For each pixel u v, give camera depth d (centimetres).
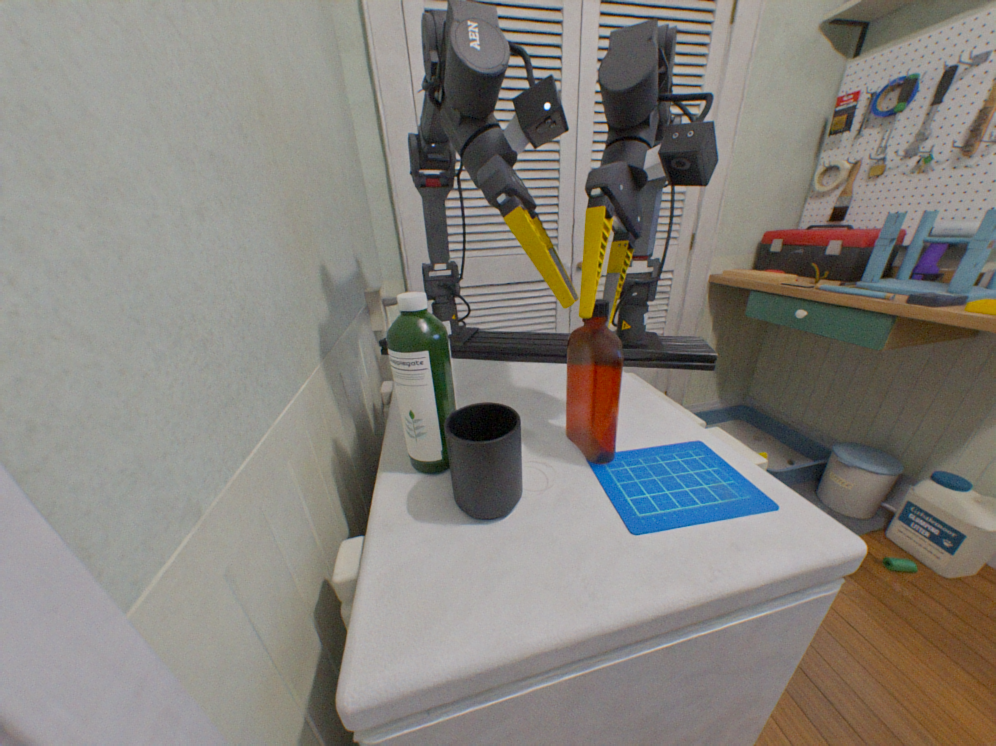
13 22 15.7
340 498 49.5
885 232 107.1
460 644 26.5
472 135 37.6
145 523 18.7
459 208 125.9
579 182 130.3
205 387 24.8
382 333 108.1
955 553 109.1
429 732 27.2
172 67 26.0
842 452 134.2
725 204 148.0
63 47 17.8
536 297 146.3
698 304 162.9
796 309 122.6
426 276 78.5
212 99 30.7
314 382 45.1
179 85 26.5
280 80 48.4
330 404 50.4
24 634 11.7
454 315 84.7
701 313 164.2
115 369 18.2
